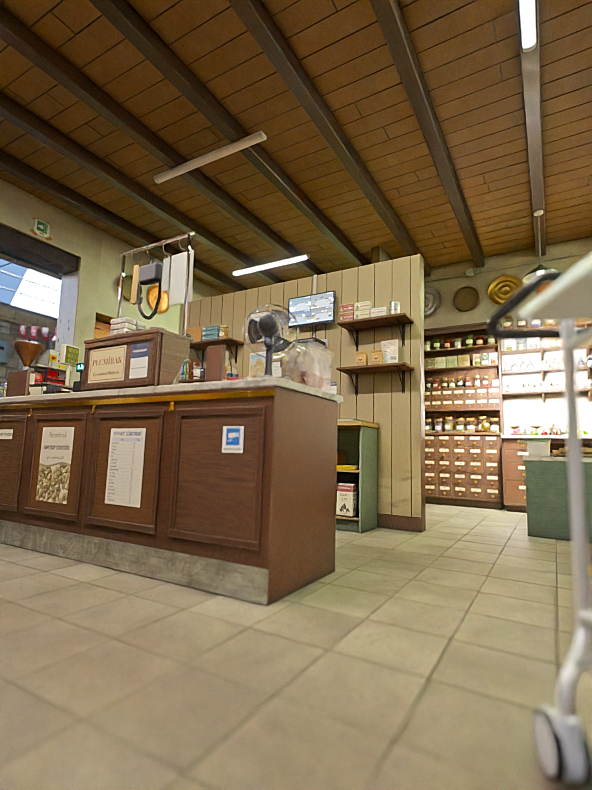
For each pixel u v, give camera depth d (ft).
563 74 10.179
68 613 5.119
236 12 8.506
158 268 8.430
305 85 10.174
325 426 7.098
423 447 11.637
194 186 14.039
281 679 3.752
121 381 7.522
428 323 20.249
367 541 9.785
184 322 7.778
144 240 17.773
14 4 8.965
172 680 3.692
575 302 2.853
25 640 4.396
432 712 3.344
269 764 2.742
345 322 12.090
